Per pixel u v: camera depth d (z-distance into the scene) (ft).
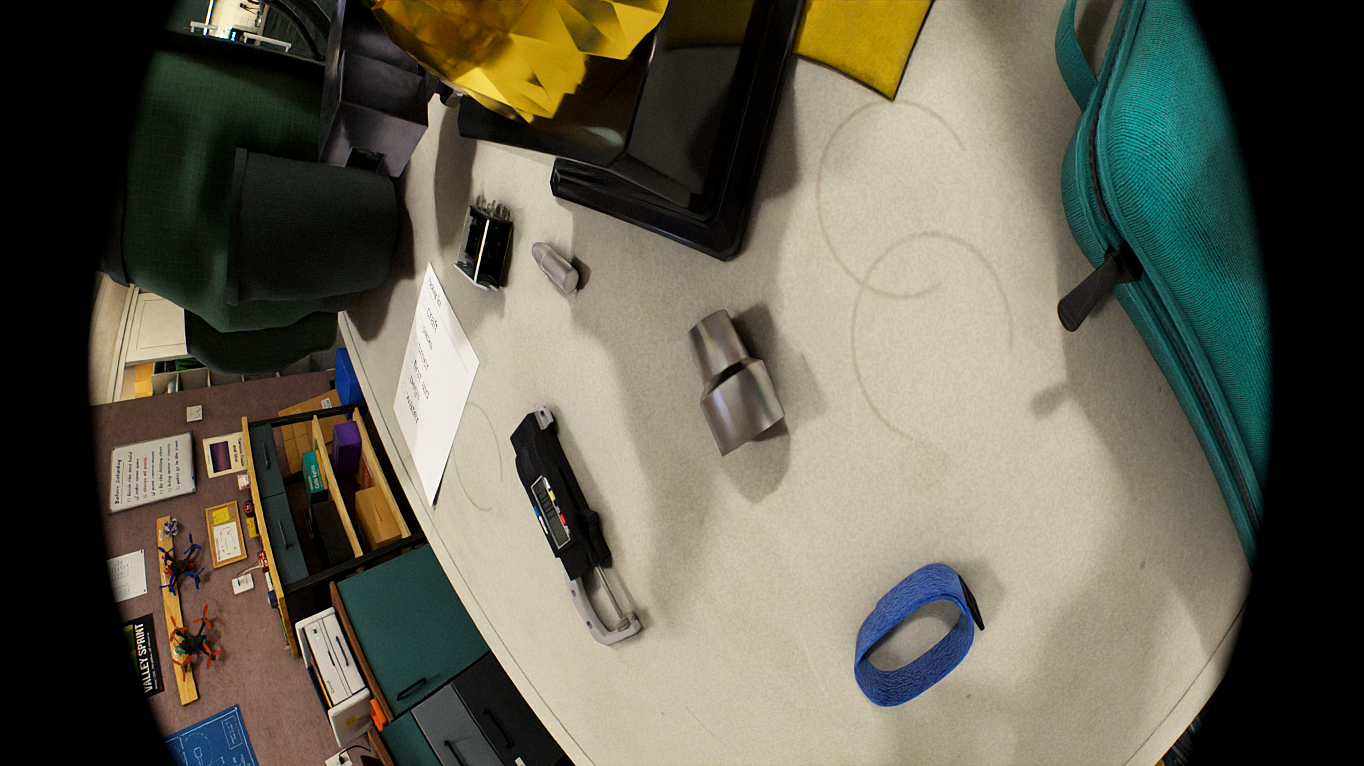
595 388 0.706
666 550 0.666
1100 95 0.236
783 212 0.530
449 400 0.945
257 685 2.959
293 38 5.929
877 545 0.504
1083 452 0.357
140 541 2.282
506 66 0.272
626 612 0.722
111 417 2.425
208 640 2.663
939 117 0.416
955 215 0.423
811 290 0.523
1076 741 0.339
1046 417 0.383
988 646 0.427
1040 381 0.385
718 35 0.388
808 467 0.544
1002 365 0.410
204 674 2.350
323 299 0.972
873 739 0.514
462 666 4.337
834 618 0.538
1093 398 0.347
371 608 4.004
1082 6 0.277
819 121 0.492
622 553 0.711
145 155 0.320
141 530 2.369
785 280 0.538
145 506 2.594
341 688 3.156
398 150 0.635
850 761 0.534
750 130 0.509
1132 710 0.287
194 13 3.275
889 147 0.453
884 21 0.423
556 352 0.744
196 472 3.779
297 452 5.779
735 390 0.485
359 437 5.954
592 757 0.834
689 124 0.407
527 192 0.755
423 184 0.964
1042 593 0.387
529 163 0.748
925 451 0.467
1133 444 0.315
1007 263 0.396
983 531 0.432
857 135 0.471
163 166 0.374
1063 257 0.355
